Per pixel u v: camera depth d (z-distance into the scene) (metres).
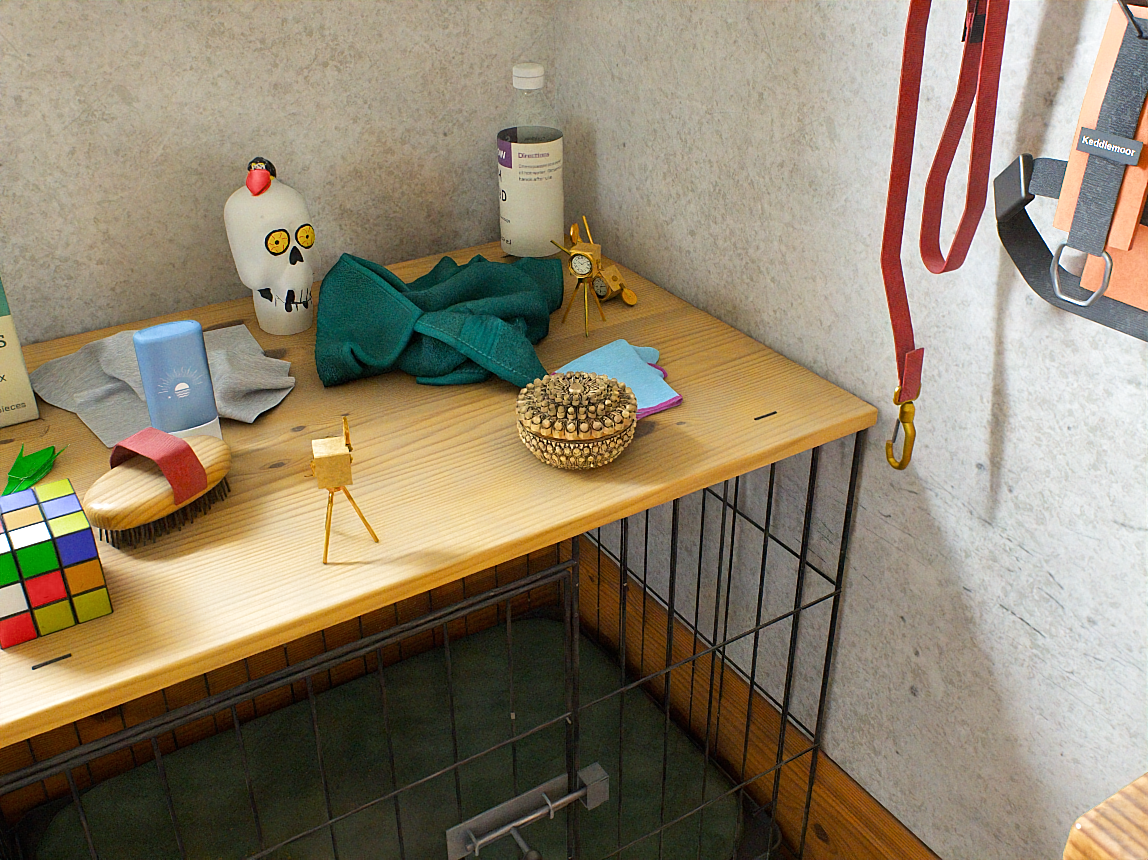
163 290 1.222
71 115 1.101
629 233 1.322
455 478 0.927
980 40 0.791
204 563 0.829
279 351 1.132
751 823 1.375
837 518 1.141
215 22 1.135
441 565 0.827
